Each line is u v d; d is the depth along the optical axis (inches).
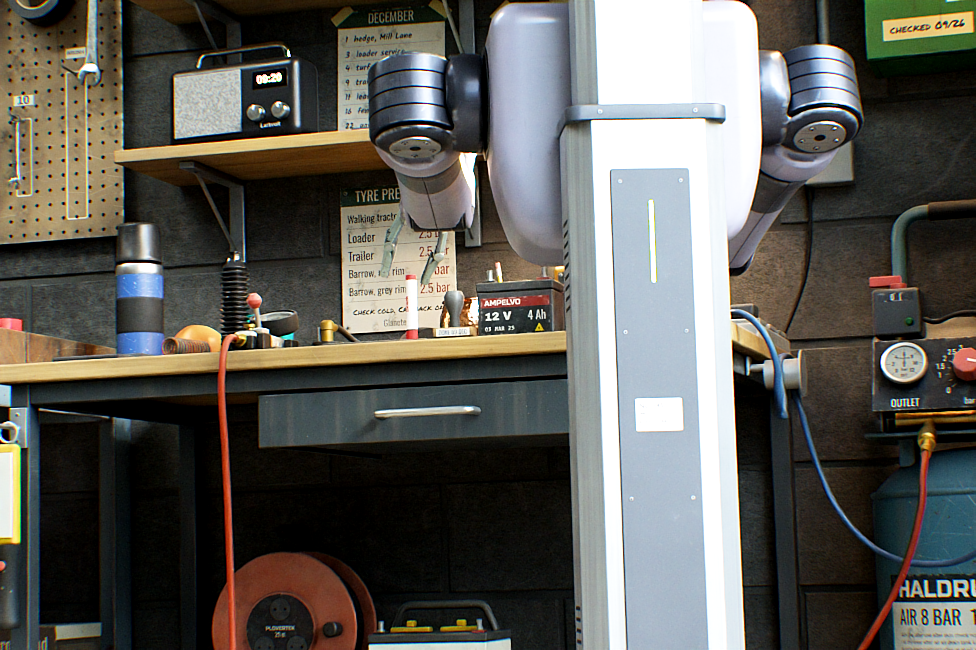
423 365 116.29
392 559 141.77
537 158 86.43
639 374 80.81
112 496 146.85
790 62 91.42
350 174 145.50
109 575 146.29
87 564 148.24
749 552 134.85
